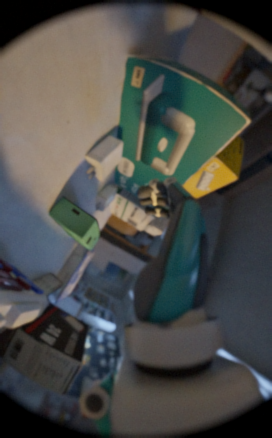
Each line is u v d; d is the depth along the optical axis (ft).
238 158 0.427
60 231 0.605
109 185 0.957
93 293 16.756
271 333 1.932
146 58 0.197
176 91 0.264
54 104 0.178
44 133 0.212
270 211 4.565
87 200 0.756
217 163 0.426
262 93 1.439
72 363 0.241
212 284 6.214
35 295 0.227
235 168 0.418
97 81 0.219
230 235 7.033
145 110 0.377
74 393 2.146
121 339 8.497
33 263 0.449
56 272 0.814
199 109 0.284
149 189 0.288
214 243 7.378
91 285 20.019
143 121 0.429
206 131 0.341
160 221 1.382
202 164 0.482
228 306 4.304
